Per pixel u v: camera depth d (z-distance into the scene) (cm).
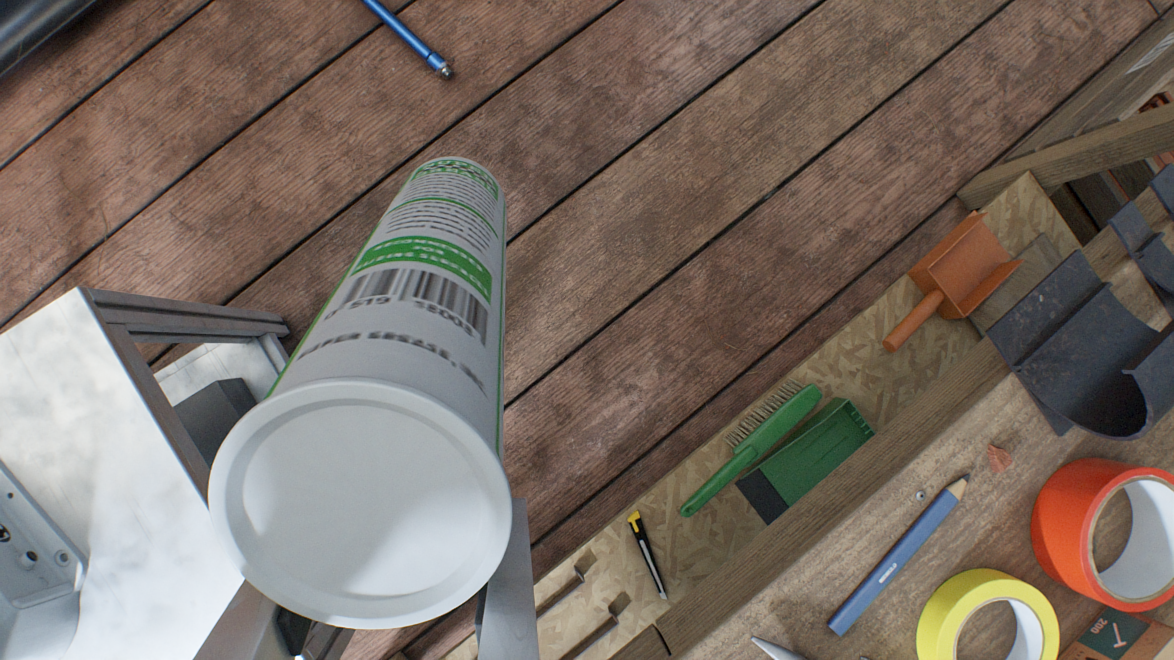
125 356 68.8
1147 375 45.0
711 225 137.3
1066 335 57.3
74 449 67.0
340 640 78.4
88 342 67.1
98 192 128.2
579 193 135.3
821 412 114.8
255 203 130.5
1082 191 129.3
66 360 66.9
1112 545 58.5
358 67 132.1
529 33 134.6
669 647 61.7
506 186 134.2
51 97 127.4
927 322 117.8
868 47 140.0
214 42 129.9
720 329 137.4
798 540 62.4
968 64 141.8
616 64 135.9
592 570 113.2
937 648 54.0
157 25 129.0
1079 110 133.8
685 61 137.0
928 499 57.1
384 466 12.2
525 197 134.5
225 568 68.1
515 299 134.3
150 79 128.9
